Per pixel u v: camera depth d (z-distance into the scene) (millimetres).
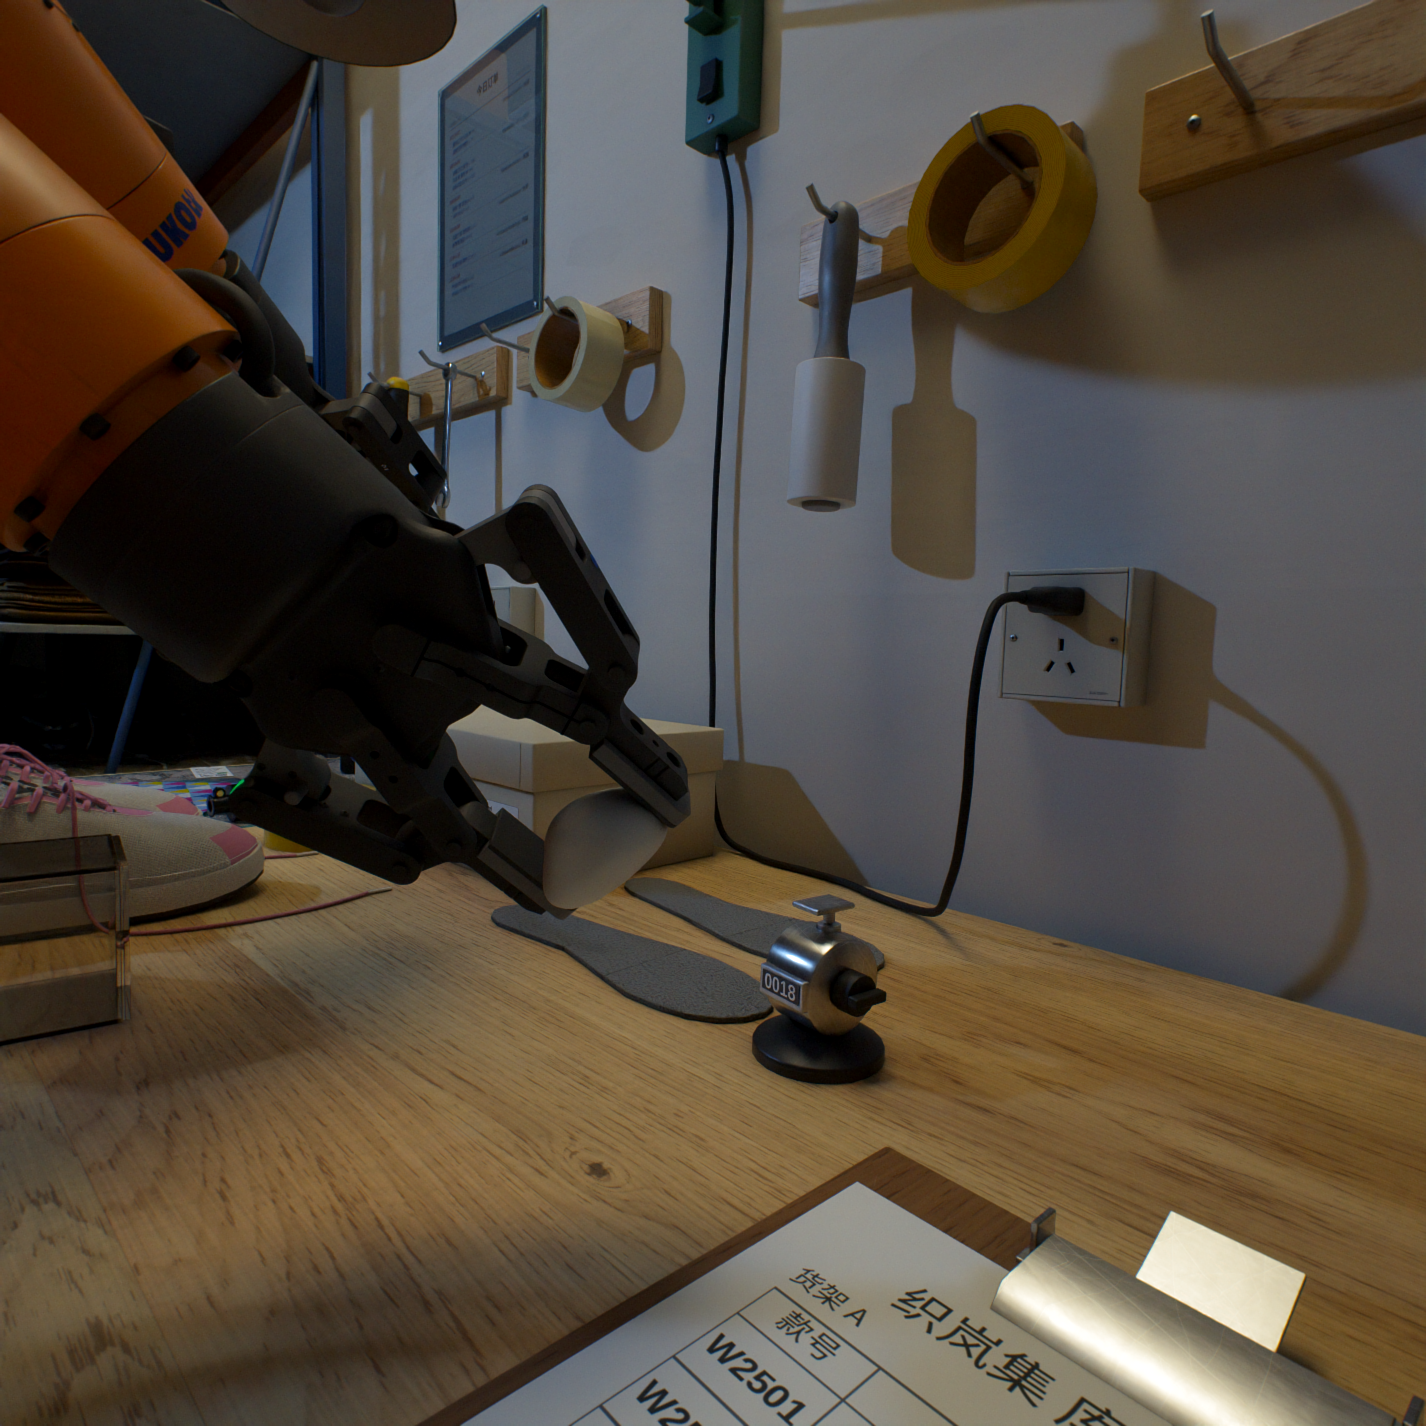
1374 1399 239
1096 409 596
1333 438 504
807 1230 288
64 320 198
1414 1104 396
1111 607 560
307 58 1371
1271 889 533
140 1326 250
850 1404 224
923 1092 391
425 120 1216
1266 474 528
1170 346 563
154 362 207
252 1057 404
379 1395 230
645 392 917
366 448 419
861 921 625
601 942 556
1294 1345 256
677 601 893
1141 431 576
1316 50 490
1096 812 605
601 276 961
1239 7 531
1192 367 554
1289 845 526
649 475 917
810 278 739
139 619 224
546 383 918
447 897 650
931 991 504
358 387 1394
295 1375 235
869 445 725
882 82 705
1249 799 540
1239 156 517
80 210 210
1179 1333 242
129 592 218
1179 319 559
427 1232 291
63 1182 312
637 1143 345
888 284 707
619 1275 274
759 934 580
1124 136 578
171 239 351
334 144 1341
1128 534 584
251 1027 433
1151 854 581
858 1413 221
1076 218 549
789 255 777
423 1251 282
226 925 574
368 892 649
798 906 416
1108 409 591
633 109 915
